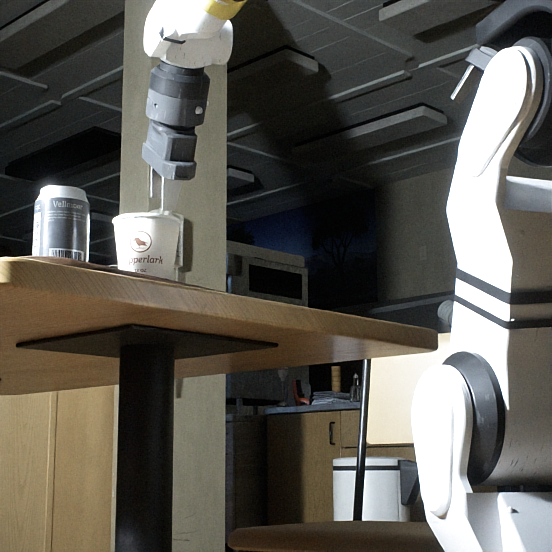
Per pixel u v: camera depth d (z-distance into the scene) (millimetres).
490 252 1046
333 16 5457
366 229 8723
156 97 1449
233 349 1409
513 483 1058
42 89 6421
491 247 1040
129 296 1067
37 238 1171
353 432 5119
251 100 6680
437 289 8087
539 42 969
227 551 7032
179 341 1321
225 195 4414
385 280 8490
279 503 5421
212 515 4089
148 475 1312
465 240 1083
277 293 5961
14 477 3770
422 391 1071
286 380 5899
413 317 7542
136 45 4315
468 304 1085
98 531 3997
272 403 6081
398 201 8510
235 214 9617
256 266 5879
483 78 1018
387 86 6448
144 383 1336
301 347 1438
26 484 3802
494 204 1005
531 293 1020
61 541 3871
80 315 1140
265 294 5882
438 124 6863
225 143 4463
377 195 8689
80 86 6420
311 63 5920
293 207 9372
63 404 3970
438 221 8176
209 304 1150
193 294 1134
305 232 9255
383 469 3857
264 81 6098
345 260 8848
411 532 1560
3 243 10784
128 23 4384
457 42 5794
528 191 1071
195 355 1478
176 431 4021
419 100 6693
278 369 5599
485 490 5074
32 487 3818
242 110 6866
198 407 4122
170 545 1322
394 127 6919
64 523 3893
